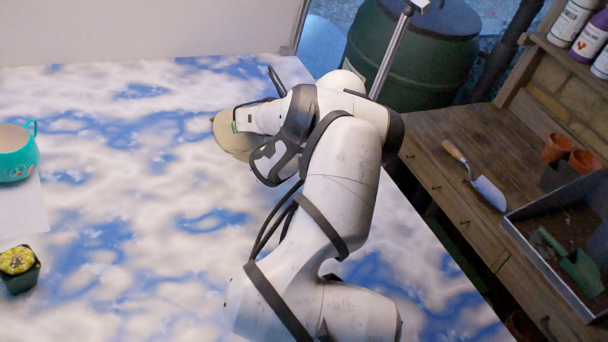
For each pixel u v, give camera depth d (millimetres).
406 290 1237
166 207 1242
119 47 1582
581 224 1608
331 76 942
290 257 710
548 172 1652
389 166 1946
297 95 839
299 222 740
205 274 1134
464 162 1637
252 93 1660
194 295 1091
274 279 697
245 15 1707
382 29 1862
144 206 1228
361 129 760
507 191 1645
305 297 693
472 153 1751
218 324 1056
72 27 1472
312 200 739
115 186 1250
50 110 1383
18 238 1087
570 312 1340
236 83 1678
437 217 2480
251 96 1647
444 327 1187
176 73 1638
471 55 1916
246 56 1809
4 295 992
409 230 1385
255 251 777
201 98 1577
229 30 1720
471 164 1703
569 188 1572
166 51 1667
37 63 1500
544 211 1611
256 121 1292
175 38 1649
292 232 741
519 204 1612
